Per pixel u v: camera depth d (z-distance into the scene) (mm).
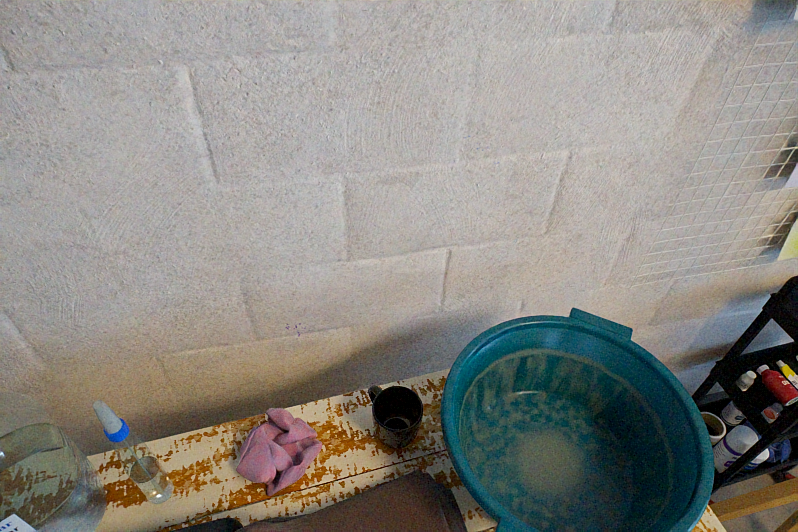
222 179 824
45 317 947
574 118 885
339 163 847
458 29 733
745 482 1762
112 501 876
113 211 818
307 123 787
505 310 1231
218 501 881
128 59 668
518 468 931
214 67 703
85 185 776
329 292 1056
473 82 799
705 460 780
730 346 1620
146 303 974
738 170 1027
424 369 1344
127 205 816
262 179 841
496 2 717
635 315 1372
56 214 802
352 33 707
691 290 1347
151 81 693
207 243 903
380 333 1192
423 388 1041
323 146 819
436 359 1318
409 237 995
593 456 950
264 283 999
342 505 850
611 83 852
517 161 923
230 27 667
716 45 845
